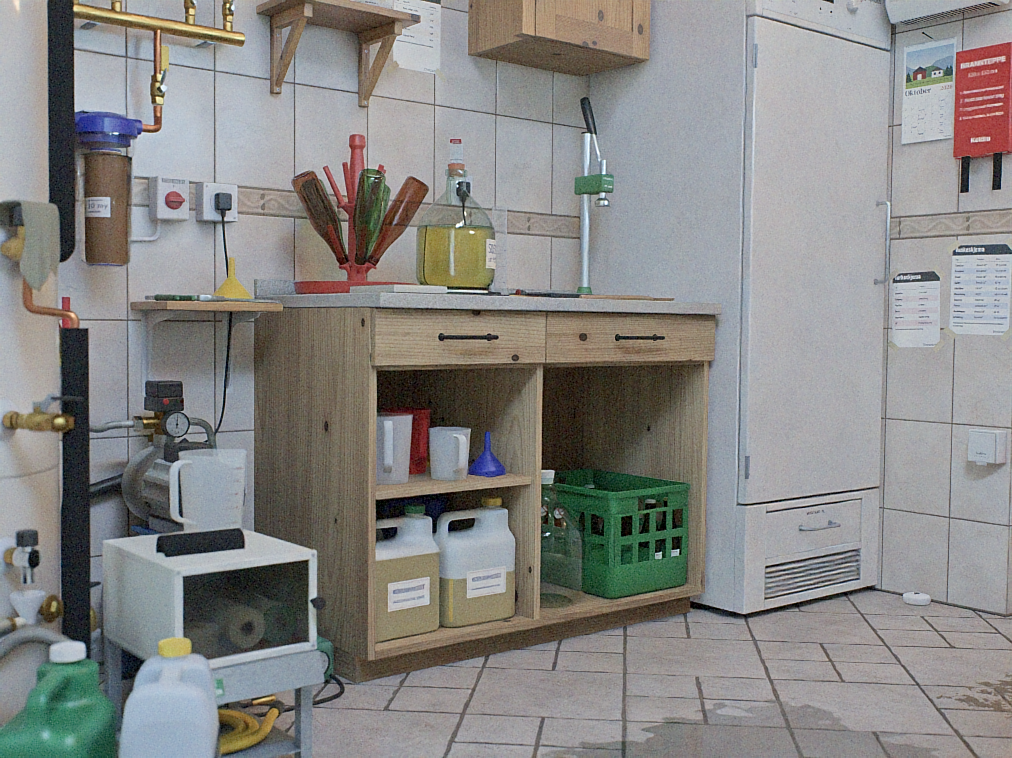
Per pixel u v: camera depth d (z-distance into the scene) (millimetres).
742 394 3010
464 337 2476
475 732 2185
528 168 3307
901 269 3330
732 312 3030
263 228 2799
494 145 3227
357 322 2434
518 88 3272
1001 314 3102
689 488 3064
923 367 3283
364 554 2432
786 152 3051
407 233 3059
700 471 3065
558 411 3401
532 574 2715
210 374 2729
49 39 1904
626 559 2964
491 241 2897
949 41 3189
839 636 2895
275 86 2781
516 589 2762
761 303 3013
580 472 3349
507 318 2600
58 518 2098
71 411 1865
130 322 2604
